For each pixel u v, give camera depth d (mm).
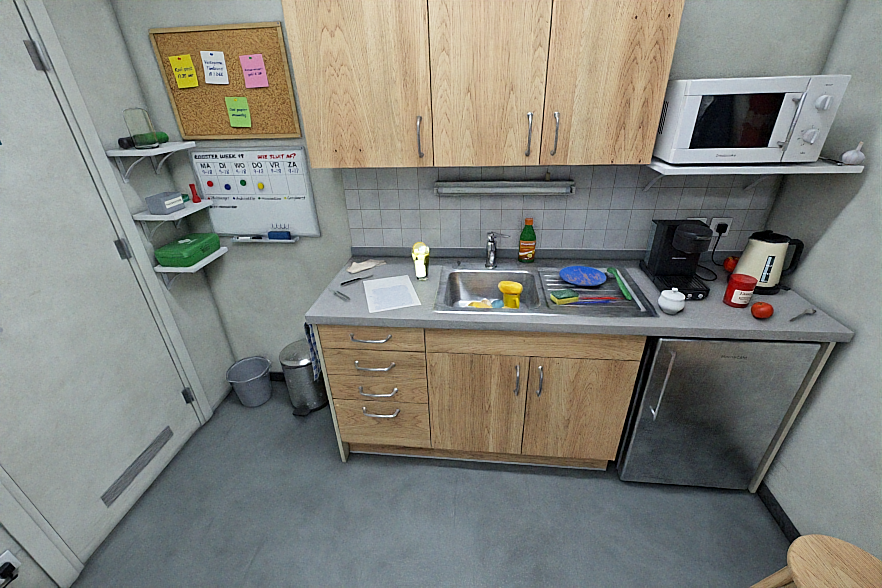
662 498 1773
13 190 1329
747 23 1454
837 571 1101
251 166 1911
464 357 1601
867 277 1302
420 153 1457
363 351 1644
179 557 1614
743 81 1215
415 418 1795
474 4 1256
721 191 1728
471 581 1502
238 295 2294
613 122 1371
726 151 1311
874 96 1293
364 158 1524
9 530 1328
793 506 1586
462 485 1862
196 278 2181
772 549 1568
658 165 1404
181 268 1874
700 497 1771
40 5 1383
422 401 1741
